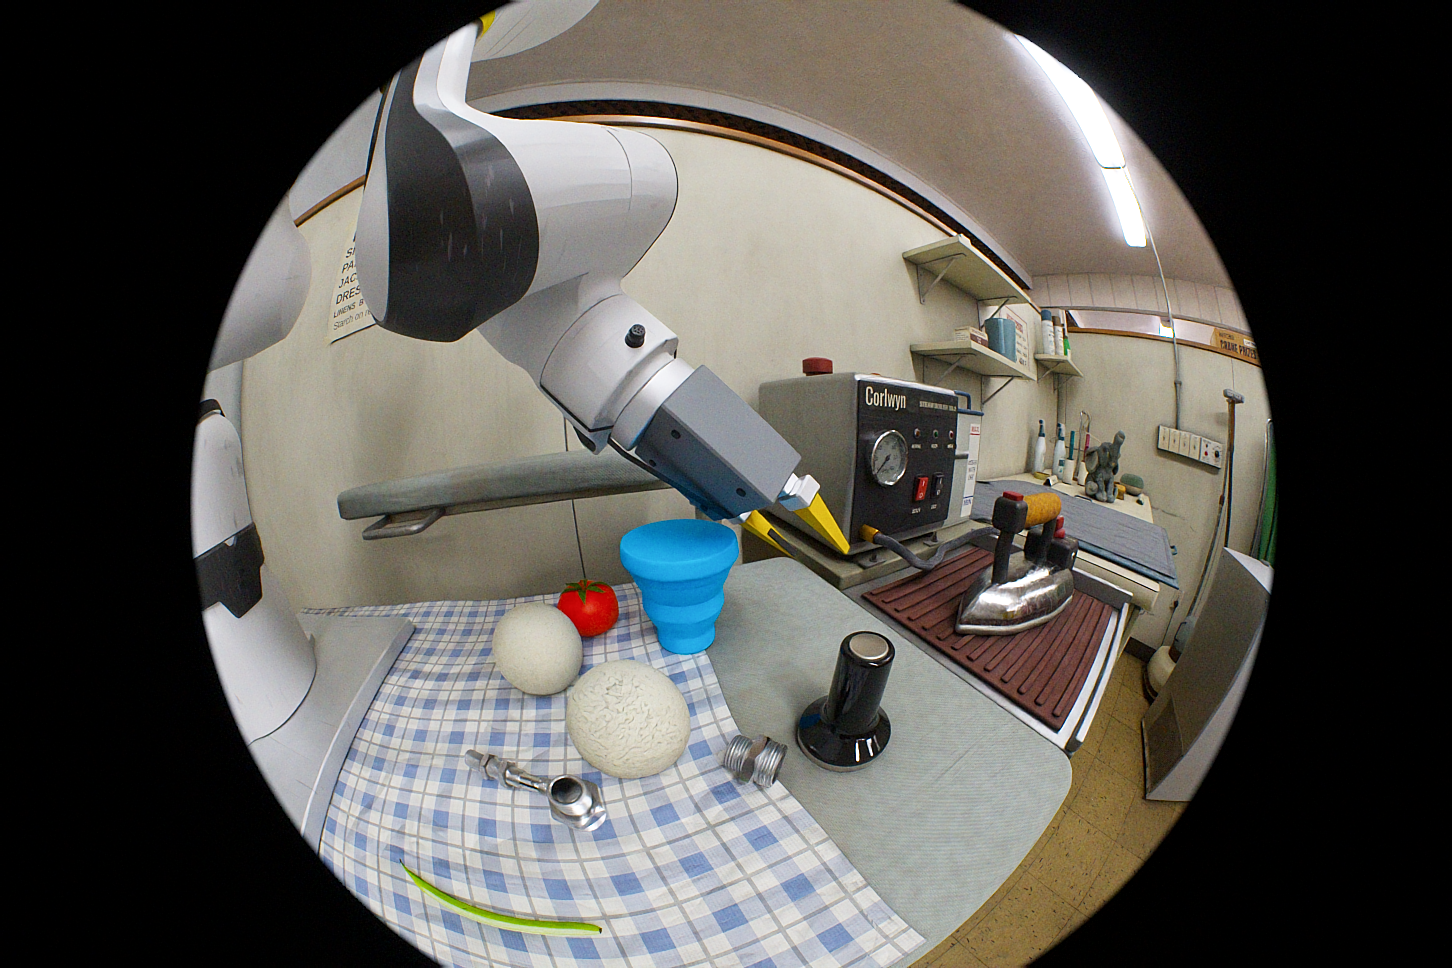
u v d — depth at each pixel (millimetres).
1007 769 111
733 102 942
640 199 116
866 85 694
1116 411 935
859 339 674
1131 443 872
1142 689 563
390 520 287
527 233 77
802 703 202
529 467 337
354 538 358
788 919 62
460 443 435
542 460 348
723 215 495
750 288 558
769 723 187
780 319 596
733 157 455
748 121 1060
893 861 83
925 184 1512
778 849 101
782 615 309
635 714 133
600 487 378
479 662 211
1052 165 631
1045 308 2365
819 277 601
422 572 442
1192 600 442
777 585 365
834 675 158
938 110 707
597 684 142
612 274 169
